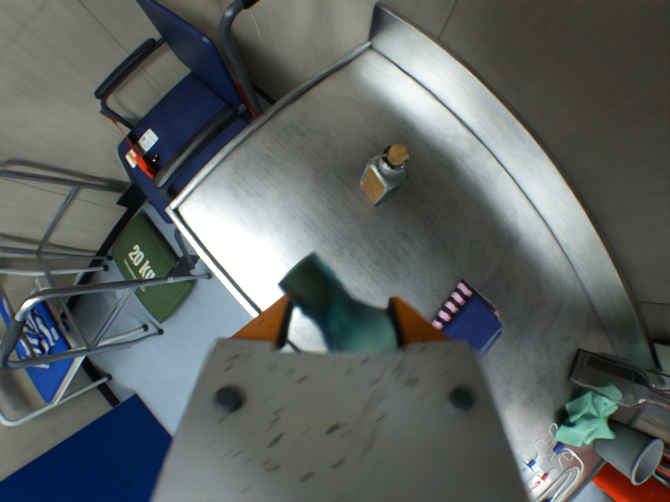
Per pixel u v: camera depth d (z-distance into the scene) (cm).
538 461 37.5
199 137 49.0
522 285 38.3
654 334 27.6
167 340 116.5
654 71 11.3
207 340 116.8
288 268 38.0
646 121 14.7
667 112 12.3
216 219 38.1
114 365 115.7
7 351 32.3
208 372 5.2
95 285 51.3
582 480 37.3
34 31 28.7
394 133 38.6
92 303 116.4
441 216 38.4
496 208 38.5
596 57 15.0
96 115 60.8
